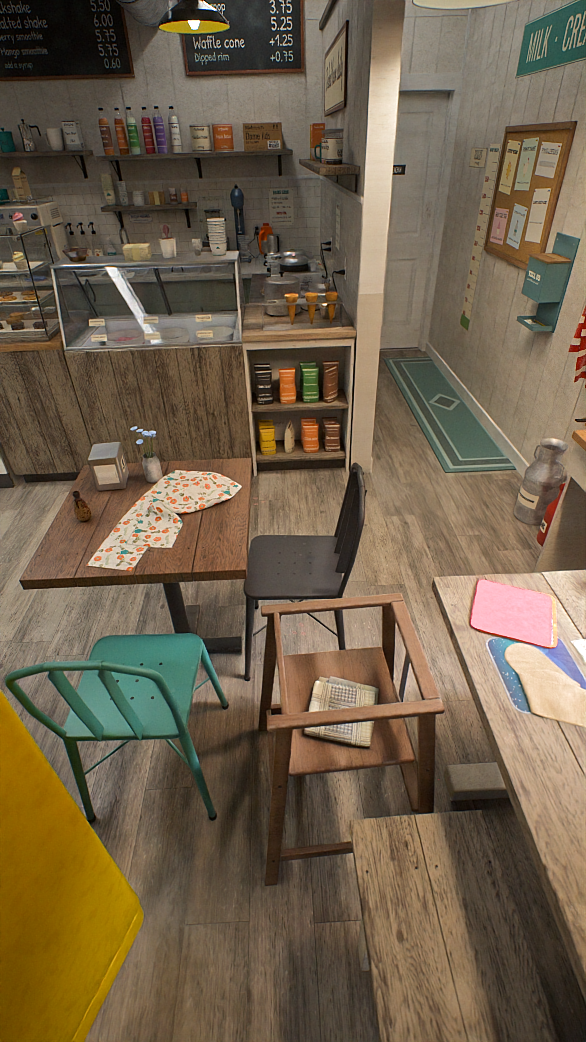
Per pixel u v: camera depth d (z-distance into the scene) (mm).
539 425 2991
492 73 3387
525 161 2983
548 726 1047
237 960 1338
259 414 3315
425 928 1019
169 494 1782
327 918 1406
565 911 796
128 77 3806
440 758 1761
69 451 3109
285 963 1331
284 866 1510
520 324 3165
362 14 2214
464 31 3741
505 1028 902
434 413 3969
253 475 3304
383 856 1124
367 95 2190
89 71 3776
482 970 966
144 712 1426
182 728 1342
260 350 3061
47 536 1609
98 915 1172
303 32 3695
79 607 2389
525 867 1491
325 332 2738
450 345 4455
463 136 3937
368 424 3077
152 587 2485
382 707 1125
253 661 2113
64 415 2964
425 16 3686
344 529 1882
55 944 1036
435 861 1114
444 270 4518
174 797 1678
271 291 2926
